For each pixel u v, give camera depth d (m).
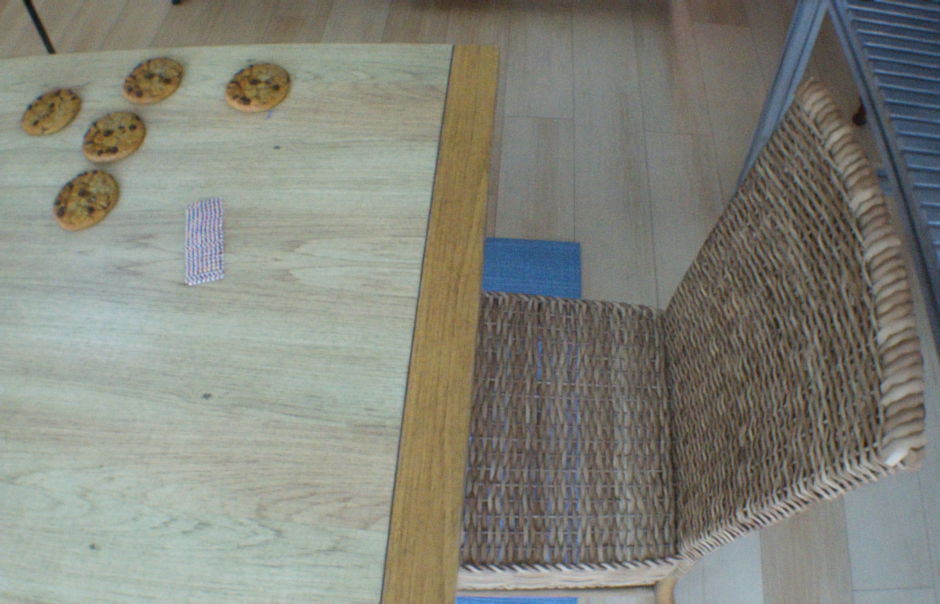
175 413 0.821
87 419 0.817
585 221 1.895
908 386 0.617
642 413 1.125
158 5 2.445
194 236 0.948
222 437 0.806
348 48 1.142
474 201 0.973
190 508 0.763
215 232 0.951
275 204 0.977
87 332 0.878
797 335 0.808
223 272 0.922
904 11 1.085
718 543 0.904
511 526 1.036
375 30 2.313
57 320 0.888
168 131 1.057
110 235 0.957
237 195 0.987
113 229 0.963
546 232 1.878
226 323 0.883
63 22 2.432
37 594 0.708
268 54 1.141
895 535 1.452
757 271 0.991
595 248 1.851
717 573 1.431
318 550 0.741
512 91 2.149
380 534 0.750
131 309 0.895
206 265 0.924
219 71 1.124
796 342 0.804
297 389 0.836
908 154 0.913
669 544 1.015
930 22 1.082
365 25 2.328
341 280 0.912
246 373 0.847
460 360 0.853
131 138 1.036
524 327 1.203
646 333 1.192
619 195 1.939
